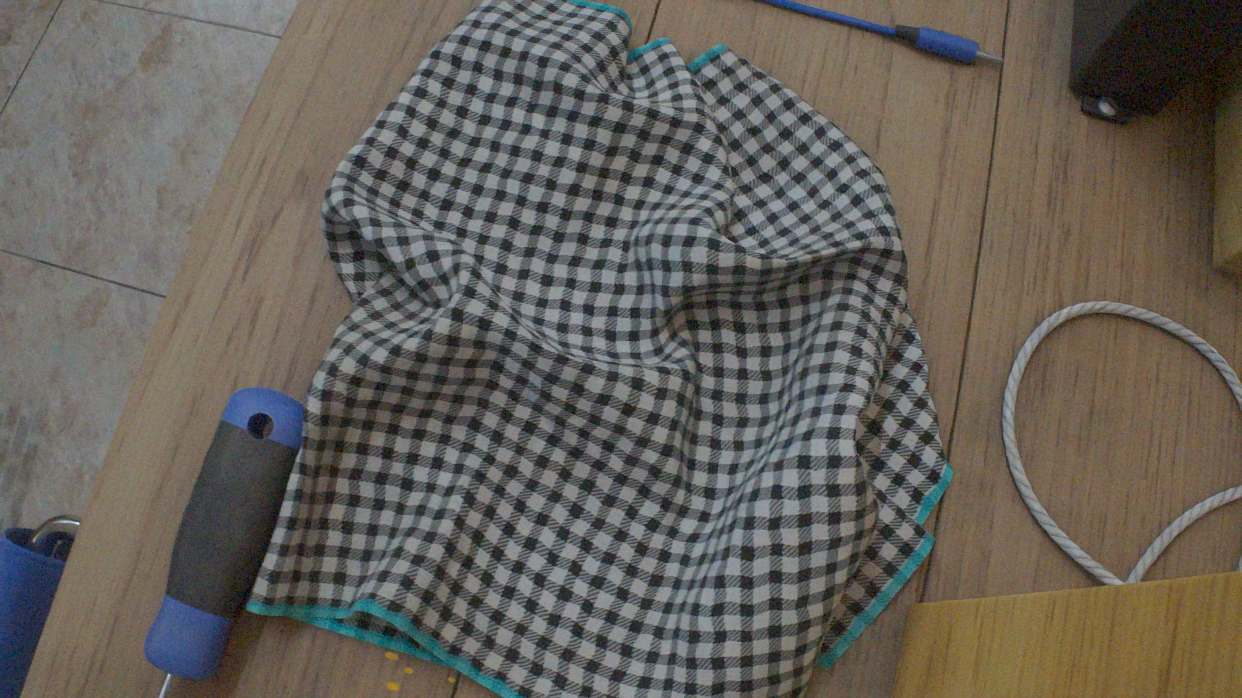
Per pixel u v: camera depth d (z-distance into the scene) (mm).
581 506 329
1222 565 335
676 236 329
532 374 311
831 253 325
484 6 368
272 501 301
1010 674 228
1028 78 393
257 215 356
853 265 339
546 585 321
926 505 333
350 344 311
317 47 379
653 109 345
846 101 384
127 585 313
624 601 321
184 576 290
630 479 326
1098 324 361
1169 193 381
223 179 359
